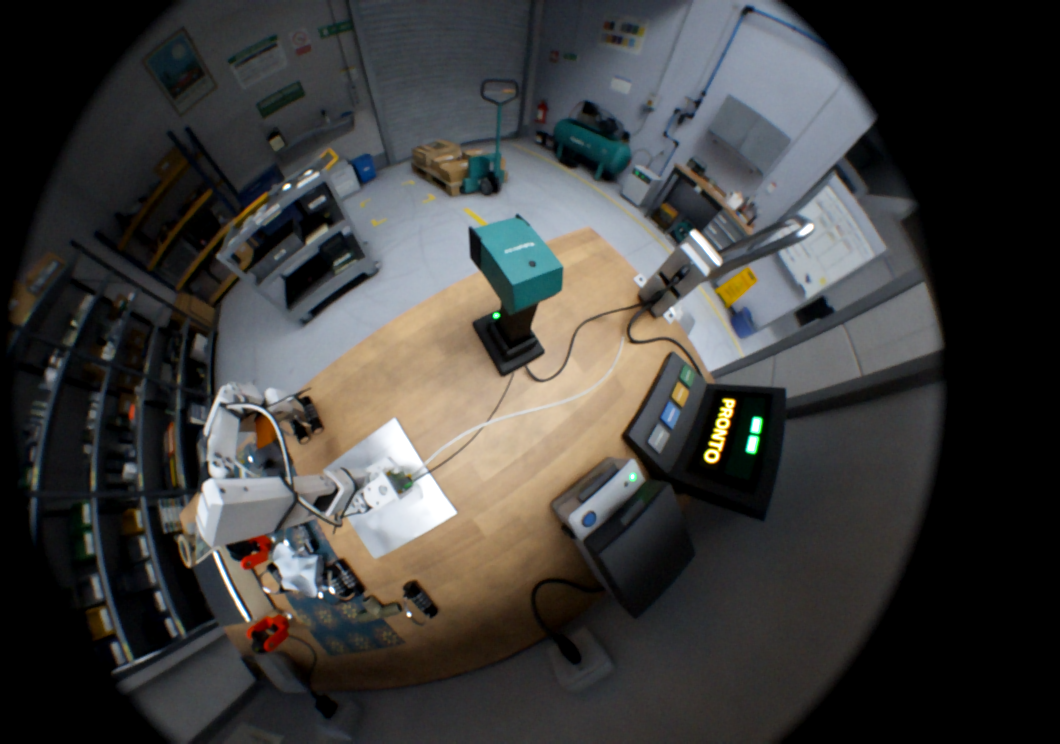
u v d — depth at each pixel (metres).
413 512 0.284
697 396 0.290
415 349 0.372
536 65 1.350
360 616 0.204
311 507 0.132
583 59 0.885
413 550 0.272
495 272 0.209
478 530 0.285
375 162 2.162
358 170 1.916
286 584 0.183
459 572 0.261
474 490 0.304
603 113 1.472
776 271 0.729
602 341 0.376
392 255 1.610
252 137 0.748
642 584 0.139
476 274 0.420
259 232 1.710
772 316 0.960
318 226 1.028
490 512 0.293
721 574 0.100
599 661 0.099
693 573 0.141
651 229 1.851
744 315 1.231
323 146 1.486
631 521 0.176
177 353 0.829
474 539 0.280
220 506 0.058
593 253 0.448
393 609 0.216
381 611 0.214
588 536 0.204
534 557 0.267
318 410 0.339
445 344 0.374
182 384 0.979
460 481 0.309
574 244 0.455
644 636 0.109
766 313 1.029
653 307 0.376
